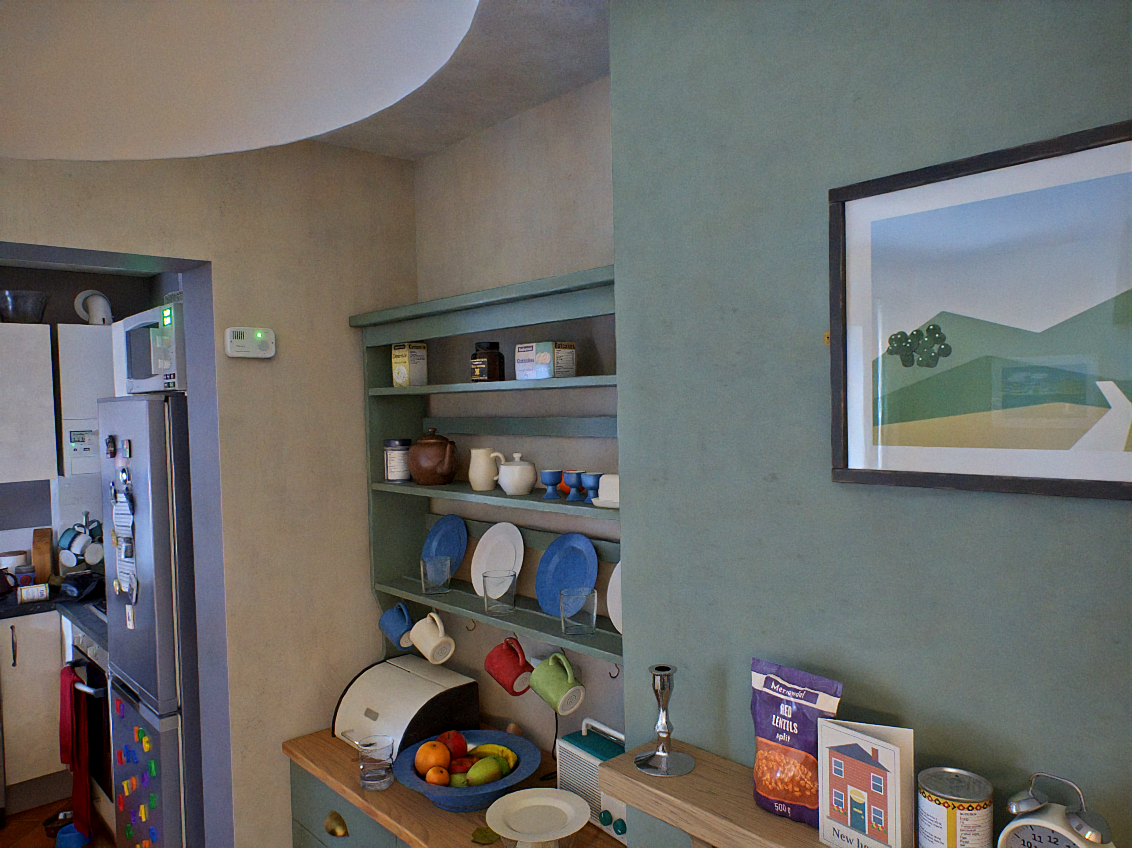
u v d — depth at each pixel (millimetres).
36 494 4032
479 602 2009
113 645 2644
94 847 3255
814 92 1050
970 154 913
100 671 3089
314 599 2207
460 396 2273
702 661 1227
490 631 2216
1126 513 818
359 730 2056
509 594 2085
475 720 2054
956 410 929
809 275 1067
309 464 2193
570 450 1945
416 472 2114
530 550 2073
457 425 2233
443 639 2034
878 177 992
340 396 2251
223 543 2043
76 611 3382
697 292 1204
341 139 2189
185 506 2336
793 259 1083
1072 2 834
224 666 2075
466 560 2286
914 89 956
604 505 1598
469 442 2251
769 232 1109
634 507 1318
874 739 905
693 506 1227
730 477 1174
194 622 2356
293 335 2159
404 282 2383
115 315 4257
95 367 3932
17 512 3980
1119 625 826
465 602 2013
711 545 1205
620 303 1321
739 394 1157
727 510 1181
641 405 1297
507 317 1770
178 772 2332
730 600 1184
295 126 360
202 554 2163
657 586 1288
